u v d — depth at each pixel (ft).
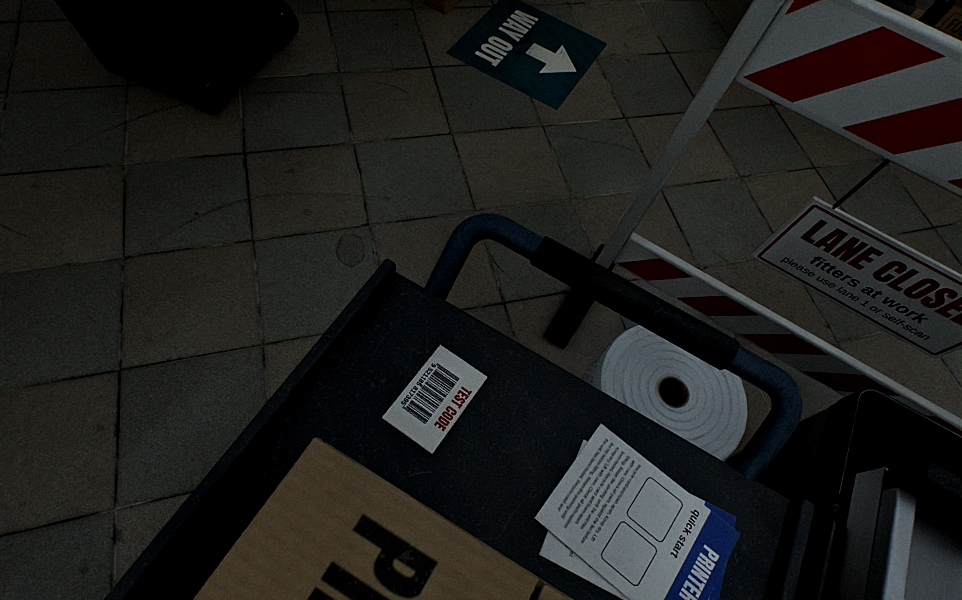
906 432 3.248
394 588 0.757
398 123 5.945
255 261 4.918
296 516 0.781
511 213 5.600
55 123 5.278
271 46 5.878
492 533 1.421
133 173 5.149
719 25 7.717
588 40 7.109
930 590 1.634
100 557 3.698
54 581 3.598
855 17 2.430
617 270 5.464
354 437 1.482
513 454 1.525
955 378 5.468
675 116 6.673
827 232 3.333
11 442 3.941
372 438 1.488
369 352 1.602
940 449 3.213
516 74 6.595
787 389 1.532
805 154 6.714
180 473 4.013
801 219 3.362
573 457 1.547
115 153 5.222
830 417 3.233
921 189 6.721
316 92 5.977
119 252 4.755
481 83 6.434
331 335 1.553
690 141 3.330
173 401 4.242
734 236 5.907
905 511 1.664
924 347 3.586
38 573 3.606
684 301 4.477
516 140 6.089
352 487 0.810
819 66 2.652
